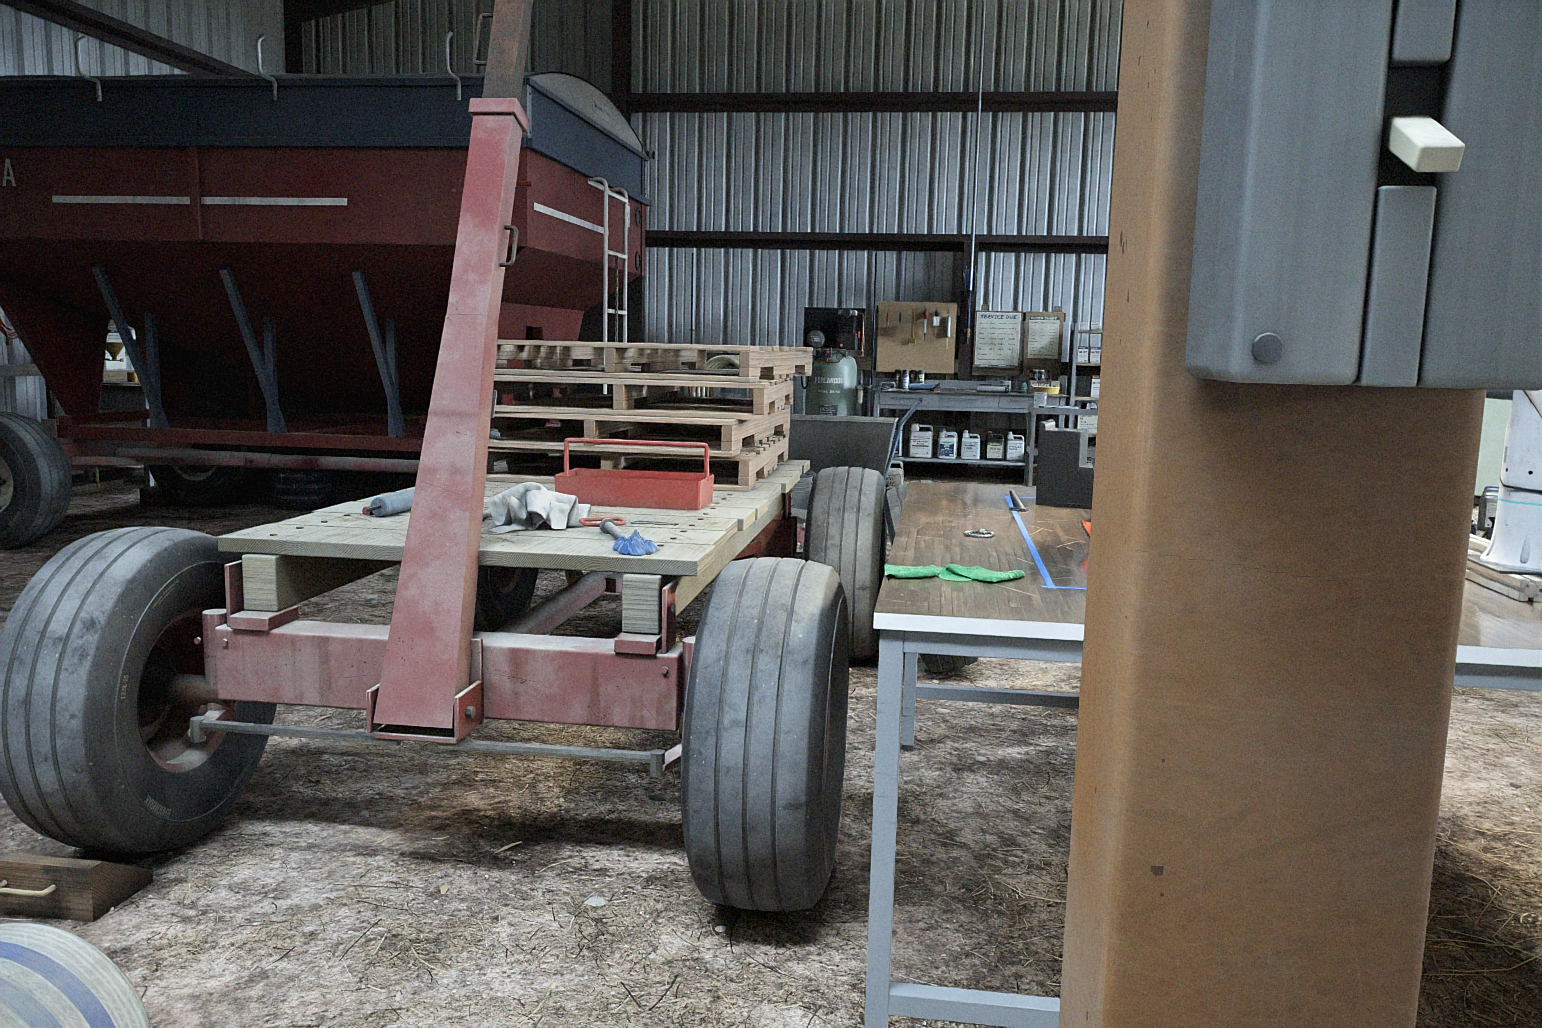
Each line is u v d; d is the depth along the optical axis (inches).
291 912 104.13
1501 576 85.03
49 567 107.28
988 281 475.79
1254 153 10.19
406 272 251.60
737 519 134.05
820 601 99.19
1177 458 12.66
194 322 285.36
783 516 192.57
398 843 118.87
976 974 96.67
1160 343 12.52
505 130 115.73
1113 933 13.52
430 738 104.60
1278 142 10.14
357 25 496.29
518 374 164.98
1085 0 455.65
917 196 474.58
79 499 353.04
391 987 92.53
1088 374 467.46
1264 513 12.62
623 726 107.81
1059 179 466.35
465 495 108.16
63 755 101.01
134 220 247.27
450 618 105.85
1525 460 84.73
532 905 106.55
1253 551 12.69
